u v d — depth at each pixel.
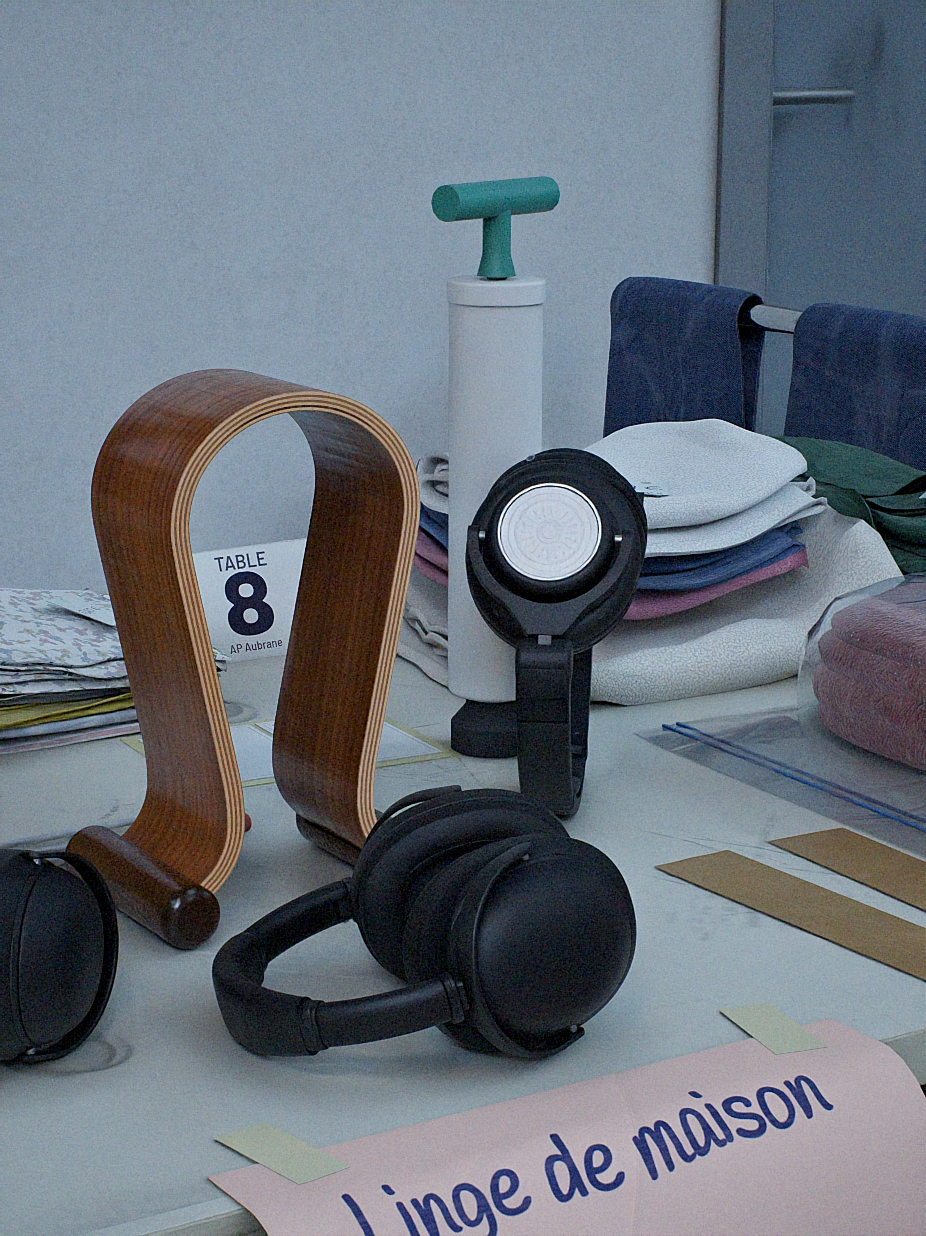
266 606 1.772
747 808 1.445
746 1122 1.061
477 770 1.514
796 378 2.471
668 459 1.795
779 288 3.142
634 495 1.425
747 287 2.907
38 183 2.456
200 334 2.574
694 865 1.348
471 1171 1.004
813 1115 1.076
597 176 2.786
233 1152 1.016
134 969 1.205
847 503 1.882
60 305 2.491
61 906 1.074
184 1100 1.063
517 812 1.158
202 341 2.577
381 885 1.154
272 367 2.623
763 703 1.658
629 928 1.113
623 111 2.788
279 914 1.180
